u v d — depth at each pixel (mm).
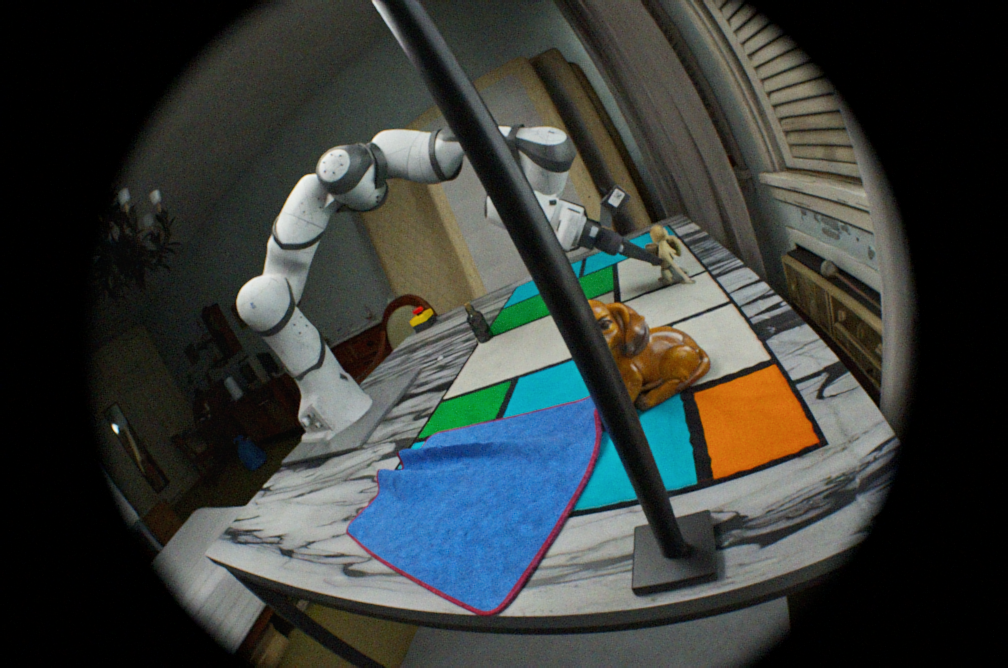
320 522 511
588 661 621
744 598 186
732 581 188
